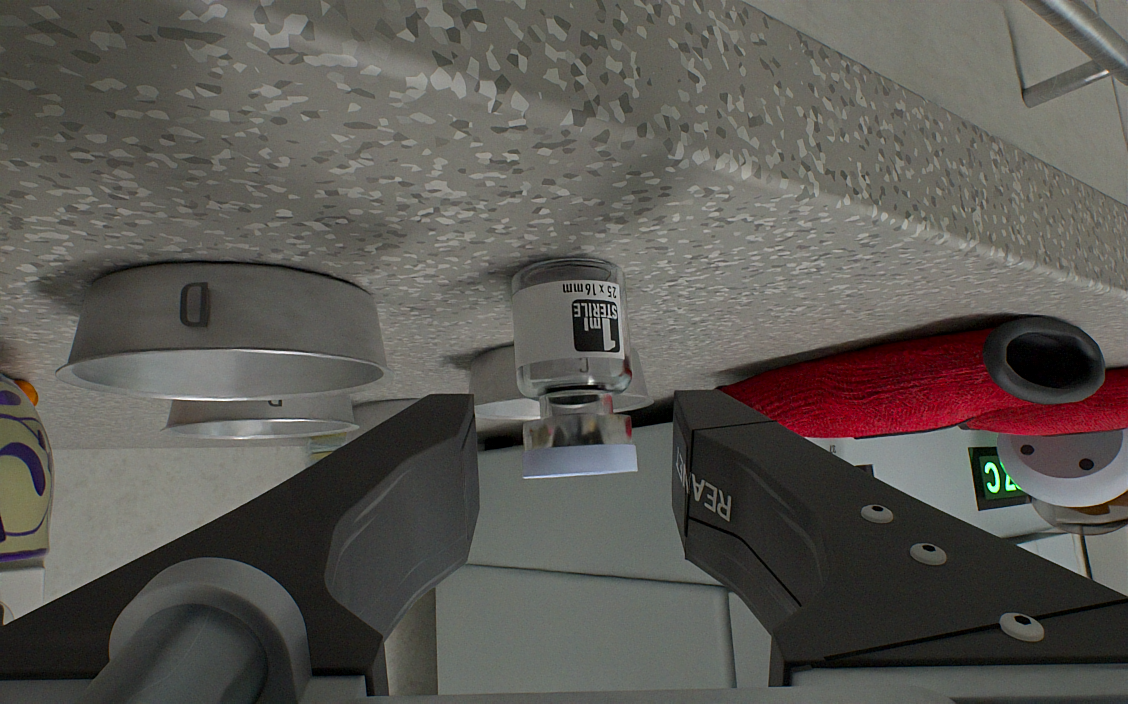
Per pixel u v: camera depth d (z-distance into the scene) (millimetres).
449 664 676
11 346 228
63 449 569
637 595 483
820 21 243
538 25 110
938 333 303
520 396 263
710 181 135
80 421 412
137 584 84
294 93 98
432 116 106
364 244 157
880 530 93
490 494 639
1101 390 450
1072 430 485
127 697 53
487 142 115
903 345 302
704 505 125
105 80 92
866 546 89
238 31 84
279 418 281
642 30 124
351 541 101
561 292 170
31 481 207
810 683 68
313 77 94
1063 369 304
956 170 190
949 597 79
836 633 74
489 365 276
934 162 183
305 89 97
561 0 114
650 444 483
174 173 119
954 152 191
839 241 175
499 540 623
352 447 120
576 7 115
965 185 192
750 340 293
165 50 87
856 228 166
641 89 121
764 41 146
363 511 104
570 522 546
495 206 140
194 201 130
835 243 176
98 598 81
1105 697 66
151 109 99
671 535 463
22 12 79
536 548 579
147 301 156
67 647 73
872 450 501
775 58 148
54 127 102
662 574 467
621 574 499
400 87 98
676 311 236
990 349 261
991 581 82
